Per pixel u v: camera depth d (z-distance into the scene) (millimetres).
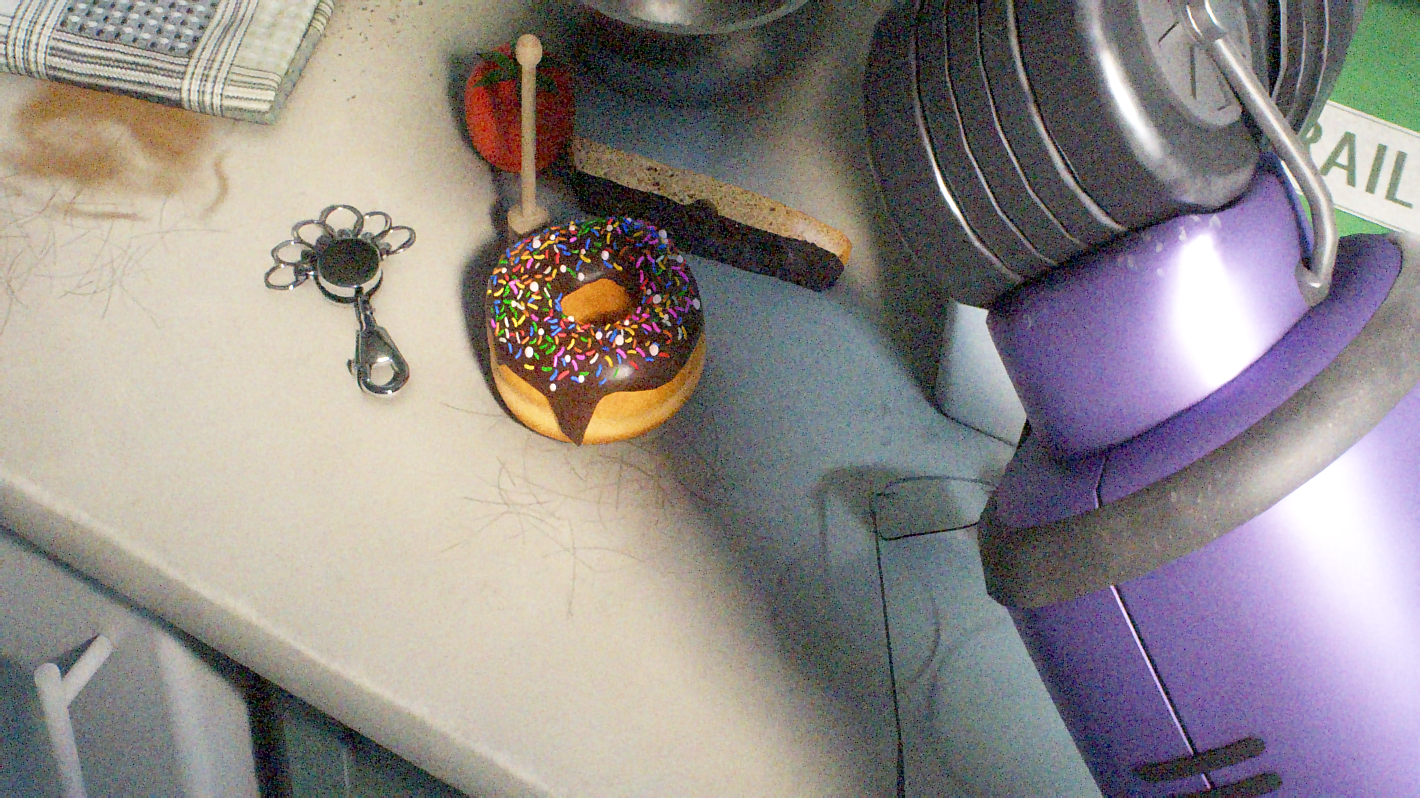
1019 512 555
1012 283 557
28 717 1079
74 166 1031
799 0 1048
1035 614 551
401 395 950
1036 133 520
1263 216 529
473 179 1044
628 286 946
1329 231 528
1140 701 534
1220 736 524
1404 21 945
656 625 878
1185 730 530
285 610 871
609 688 856
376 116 1069
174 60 1053
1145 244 526
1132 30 510
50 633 1018
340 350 965
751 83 1075
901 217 554
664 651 870
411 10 1125
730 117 1086
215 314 975
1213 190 522
